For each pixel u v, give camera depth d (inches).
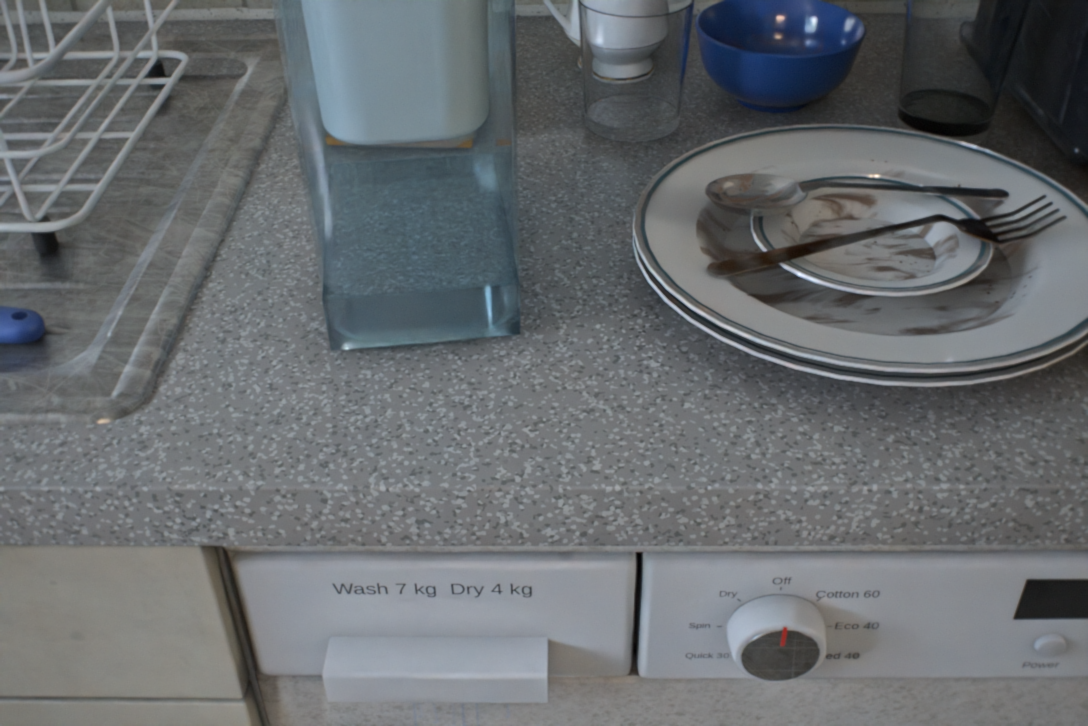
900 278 24.27
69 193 29.72
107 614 24.06
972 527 20.79
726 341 22.14
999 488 20.21
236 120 32.46
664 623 24.48
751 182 25.76
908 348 21.58
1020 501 20.39
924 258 24.89
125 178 30.32
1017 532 20.85
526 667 24.17
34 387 22.75
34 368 23.68
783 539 21.03
